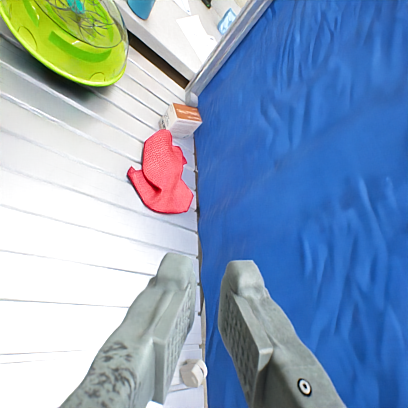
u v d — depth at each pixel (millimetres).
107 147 558
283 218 464
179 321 85
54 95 501
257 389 74
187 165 734
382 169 347
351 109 407
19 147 419
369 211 341
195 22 1036
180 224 629
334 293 362
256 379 73
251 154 575
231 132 662
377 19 401
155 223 572
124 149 582
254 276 97
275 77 570
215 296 569
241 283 94
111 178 529
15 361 333
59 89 513
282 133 512
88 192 480
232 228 570
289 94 522
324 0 499
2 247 356
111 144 560
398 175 327
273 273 453
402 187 317
